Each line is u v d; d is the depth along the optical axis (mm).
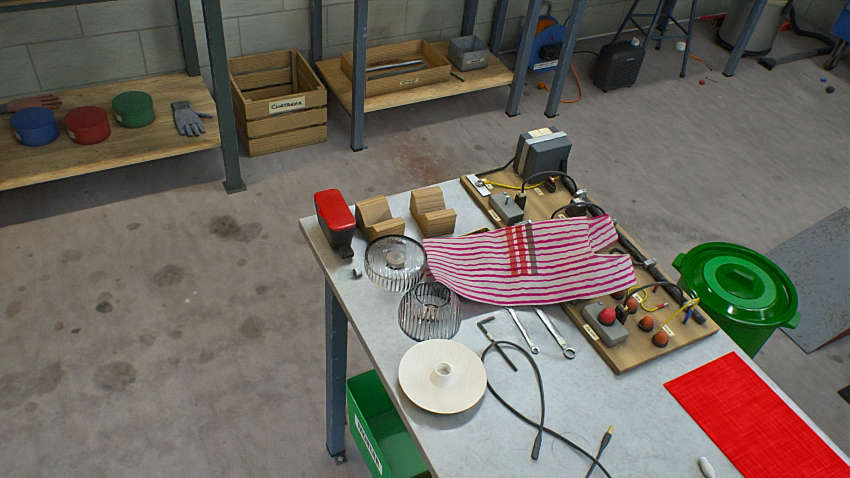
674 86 3560
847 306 2385
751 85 3647
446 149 2969
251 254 2407
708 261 1996
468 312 1180
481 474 965
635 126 3247
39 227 2404
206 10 2119
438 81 3011
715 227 2759
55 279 2243
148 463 1821
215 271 2334
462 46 3176
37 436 1846
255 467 1841
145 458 1830
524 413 1044
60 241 2366
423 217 1290
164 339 2112
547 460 991
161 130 2548
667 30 4033
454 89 2992
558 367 1113
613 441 1024
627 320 1182
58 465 1794
